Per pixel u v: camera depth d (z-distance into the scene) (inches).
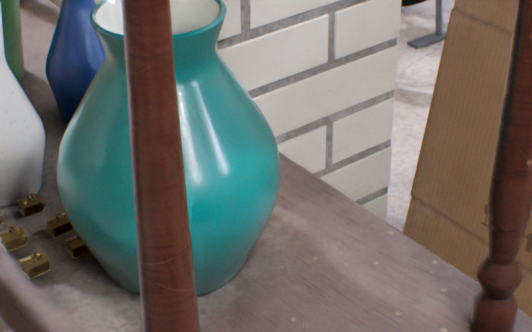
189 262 15.53
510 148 20.22
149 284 15.53
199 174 21.79
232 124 22.33
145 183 14.56
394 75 52.10
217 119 22.08
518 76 19.43
